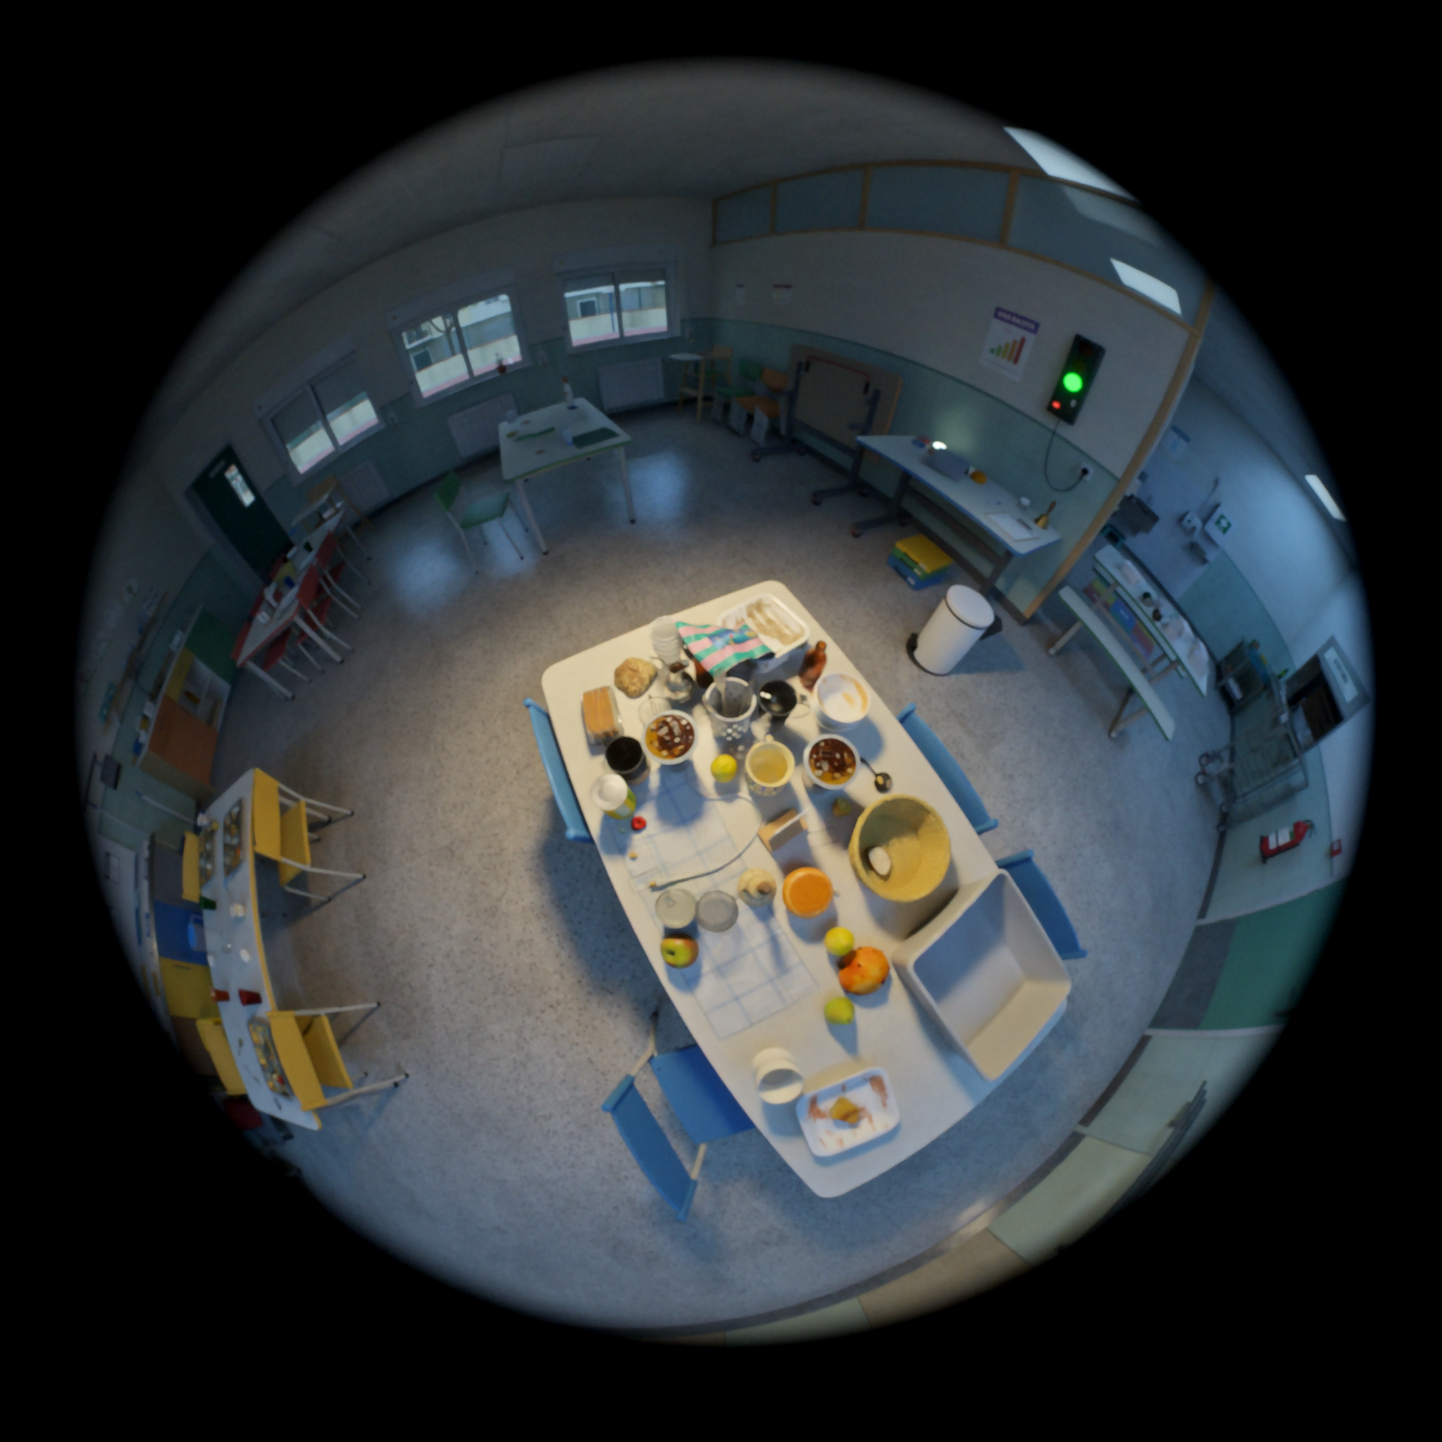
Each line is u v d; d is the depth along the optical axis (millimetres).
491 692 1655
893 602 2003
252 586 2059
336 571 1795
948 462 1522
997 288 796
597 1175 571
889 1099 412
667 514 2407
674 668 842
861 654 1799
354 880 1106
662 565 2113
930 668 1721
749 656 808
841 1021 492
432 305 1450
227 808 636
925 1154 581
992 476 1665
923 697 1677
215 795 1090
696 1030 542
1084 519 1256
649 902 676
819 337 2081
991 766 1488
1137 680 1314
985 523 1334
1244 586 1295
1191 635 1114
